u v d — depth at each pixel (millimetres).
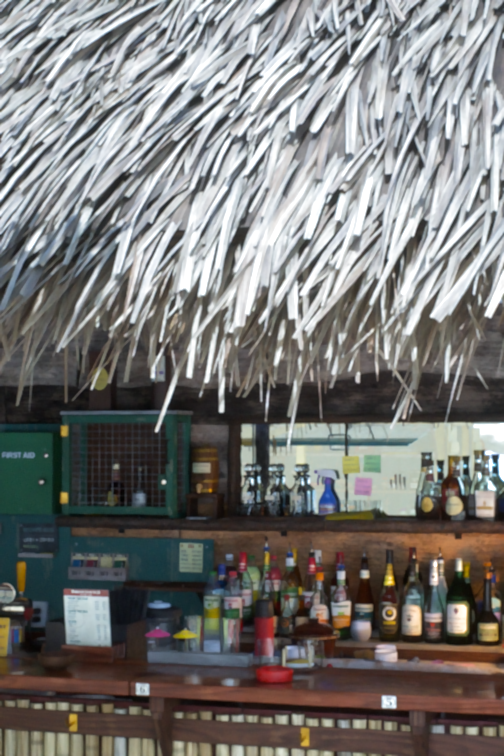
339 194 3100
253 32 3878
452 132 3227
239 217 3071
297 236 2906
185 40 3911
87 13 4311
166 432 6204
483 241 2768
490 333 6075
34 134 3611
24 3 4500
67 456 6336
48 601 6548
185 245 2972
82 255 3072
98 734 4069
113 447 6515
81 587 6507
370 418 6153
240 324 2709
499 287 2628
